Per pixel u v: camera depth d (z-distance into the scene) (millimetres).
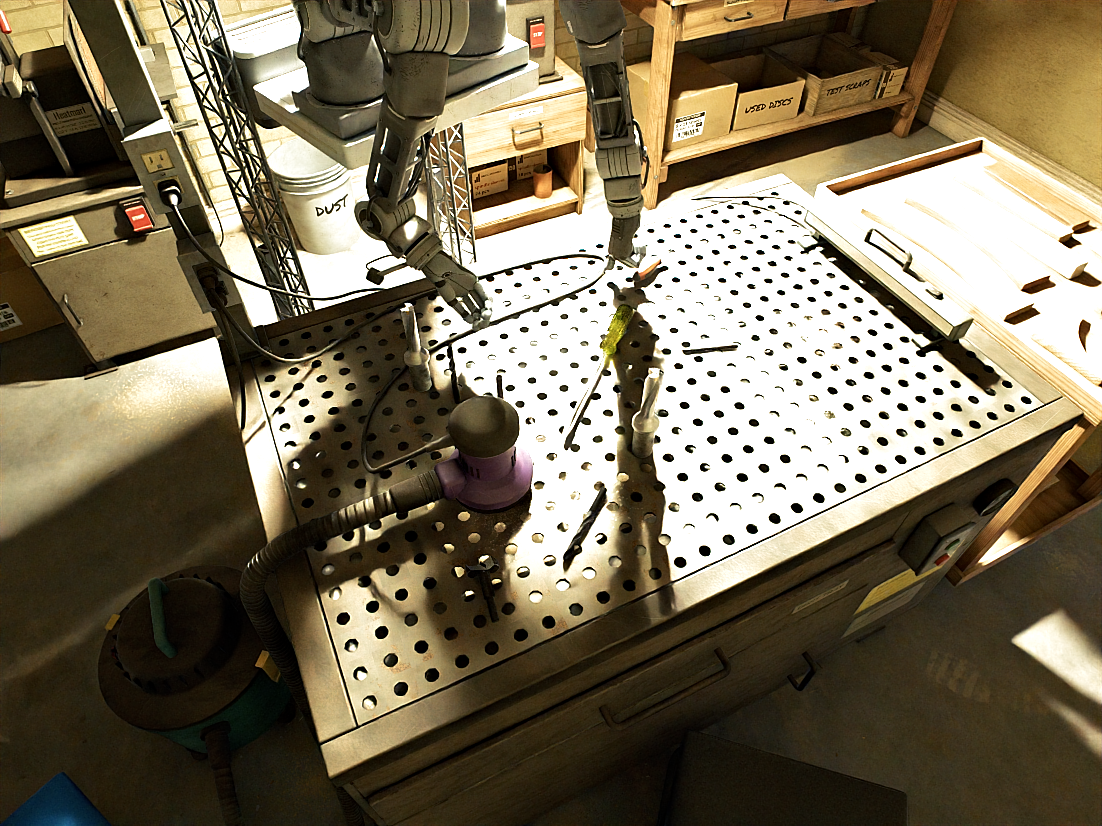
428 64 887
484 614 931
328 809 1544
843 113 3162
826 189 1689
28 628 1820
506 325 1295
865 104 3219
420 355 1132
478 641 907
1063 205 1664
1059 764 1581
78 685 1723
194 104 2577
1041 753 1598
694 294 1348
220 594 1457
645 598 943
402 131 949
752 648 1188
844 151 3345
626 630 914
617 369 1220
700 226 1491
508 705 887
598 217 2999
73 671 1746
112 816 1532
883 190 1740
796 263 1408
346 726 838
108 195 2036
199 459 2180
